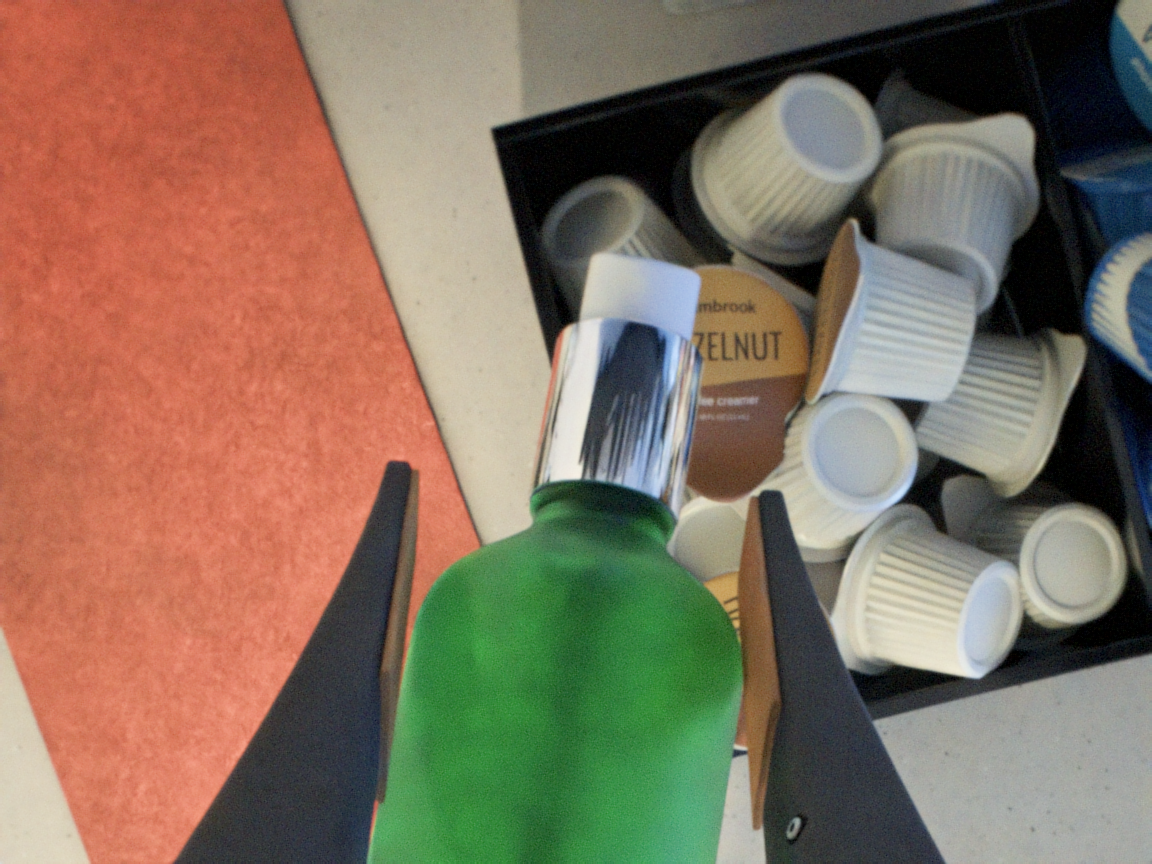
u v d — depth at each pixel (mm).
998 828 603
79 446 591
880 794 254
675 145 511
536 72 580
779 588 289
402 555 289
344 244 583
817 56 455
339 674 263
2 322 587
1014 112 473
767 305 455
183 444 590
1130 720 598
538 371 590
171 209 582
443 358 590
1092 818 602
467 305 588
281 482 591
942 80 509
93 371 588
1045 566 477
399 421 588
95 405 589
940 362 444
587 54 579
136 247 584
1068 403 501
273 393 588
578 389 310
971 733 600
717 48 578
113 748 601
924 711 599
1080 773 600
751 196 464
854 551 474
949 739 600
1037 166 465
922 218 452
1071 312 471
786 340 456
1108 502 485
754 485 457
